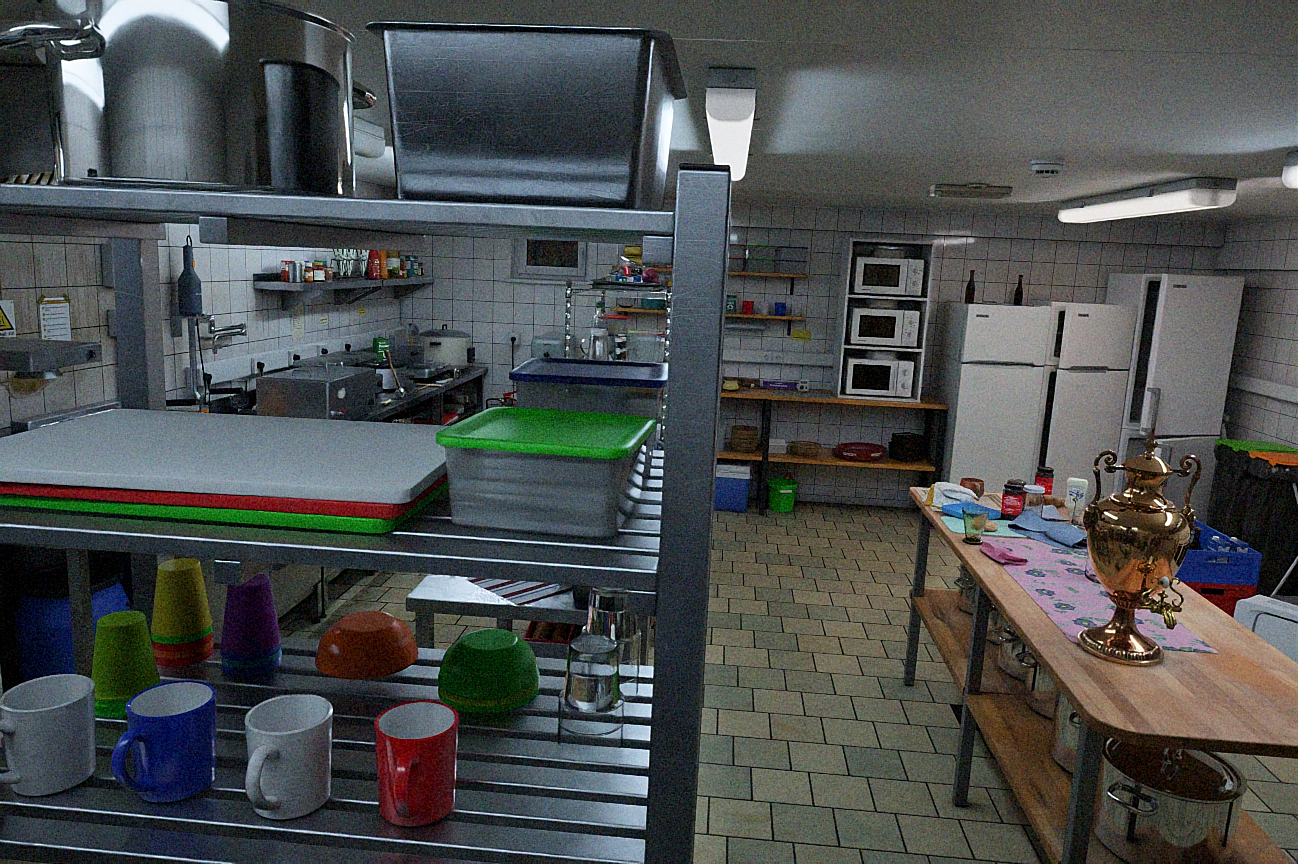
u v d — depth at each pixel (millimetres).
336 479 802
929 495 3604
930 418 6671
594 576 725
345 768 956
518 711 1102
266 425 1025
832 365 6668
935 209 6326
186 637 1165
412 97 780
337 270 5779
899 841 2841
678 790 746
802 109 2550
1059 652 2219
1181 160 3246
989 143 3043
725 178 658
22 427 3052
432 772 856
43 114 2401
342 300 5750
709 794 3046
